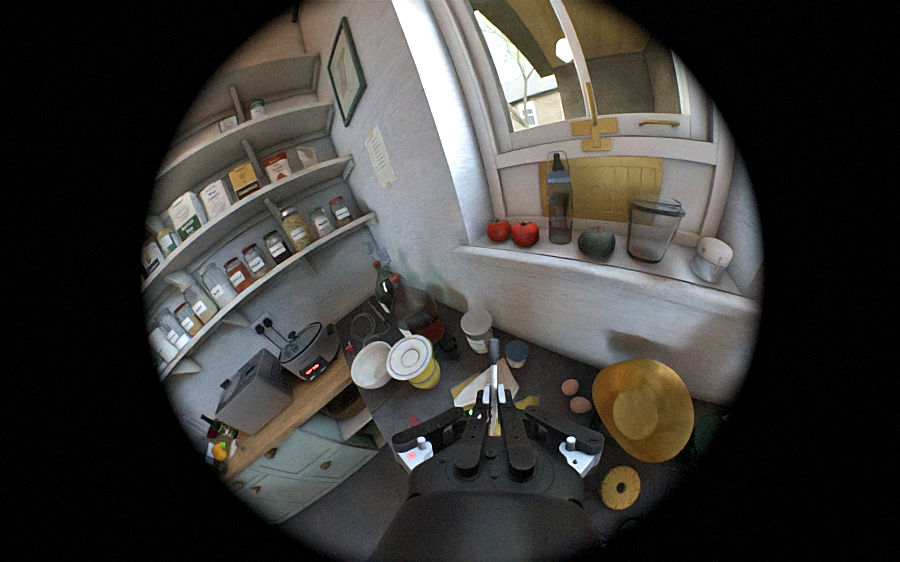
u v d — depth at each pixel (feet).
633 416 0.442
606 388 0.614
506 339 1.738
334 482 1.493
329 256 2.708
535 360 1.410
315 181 1.998
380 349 1.908
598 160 0.728
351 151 1.880
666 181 0.463
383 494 1.626
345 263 2.974
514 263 1.067
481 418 0.284
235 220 1.132
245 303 1.587
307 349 1.658
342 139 1.856
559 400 1.008
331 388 1.623
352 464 1.891
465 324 1.557
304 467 1.140
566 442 0.165
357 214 2.949
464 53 0.688
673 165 0.378
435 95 0.814
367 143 1.515
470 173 1.249
